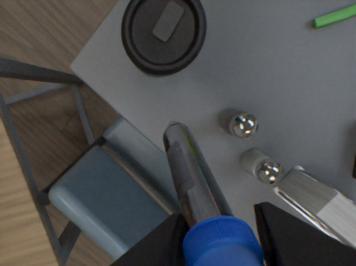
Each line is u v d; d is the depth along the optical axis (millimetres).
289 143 487
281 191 506
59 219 1369
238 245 86
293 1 431
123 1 447
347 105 465
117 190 573
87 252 1406
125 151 779
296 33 442
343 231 390
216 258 88
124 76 477
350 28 435
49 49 1167
